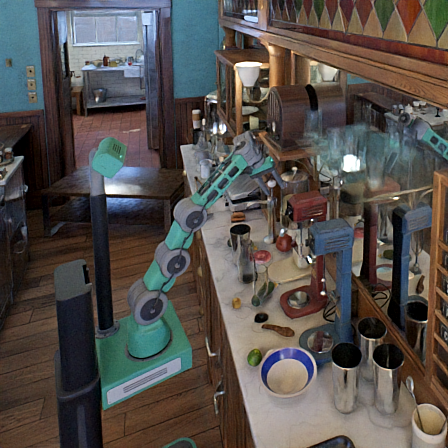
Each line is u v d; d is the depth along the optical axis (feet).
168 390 7.772
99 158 4.615
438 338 3.928
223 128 10.875
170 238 4.969
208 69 16.166
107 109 27.078
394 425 4.200
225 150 11.273
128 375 4.524
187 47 15.754
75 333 4.180
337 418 4.264
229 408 5.935
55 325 9.279
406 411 4.344
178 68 15.712
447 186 3.725
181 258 4.902
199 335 9.044
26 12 13.594
